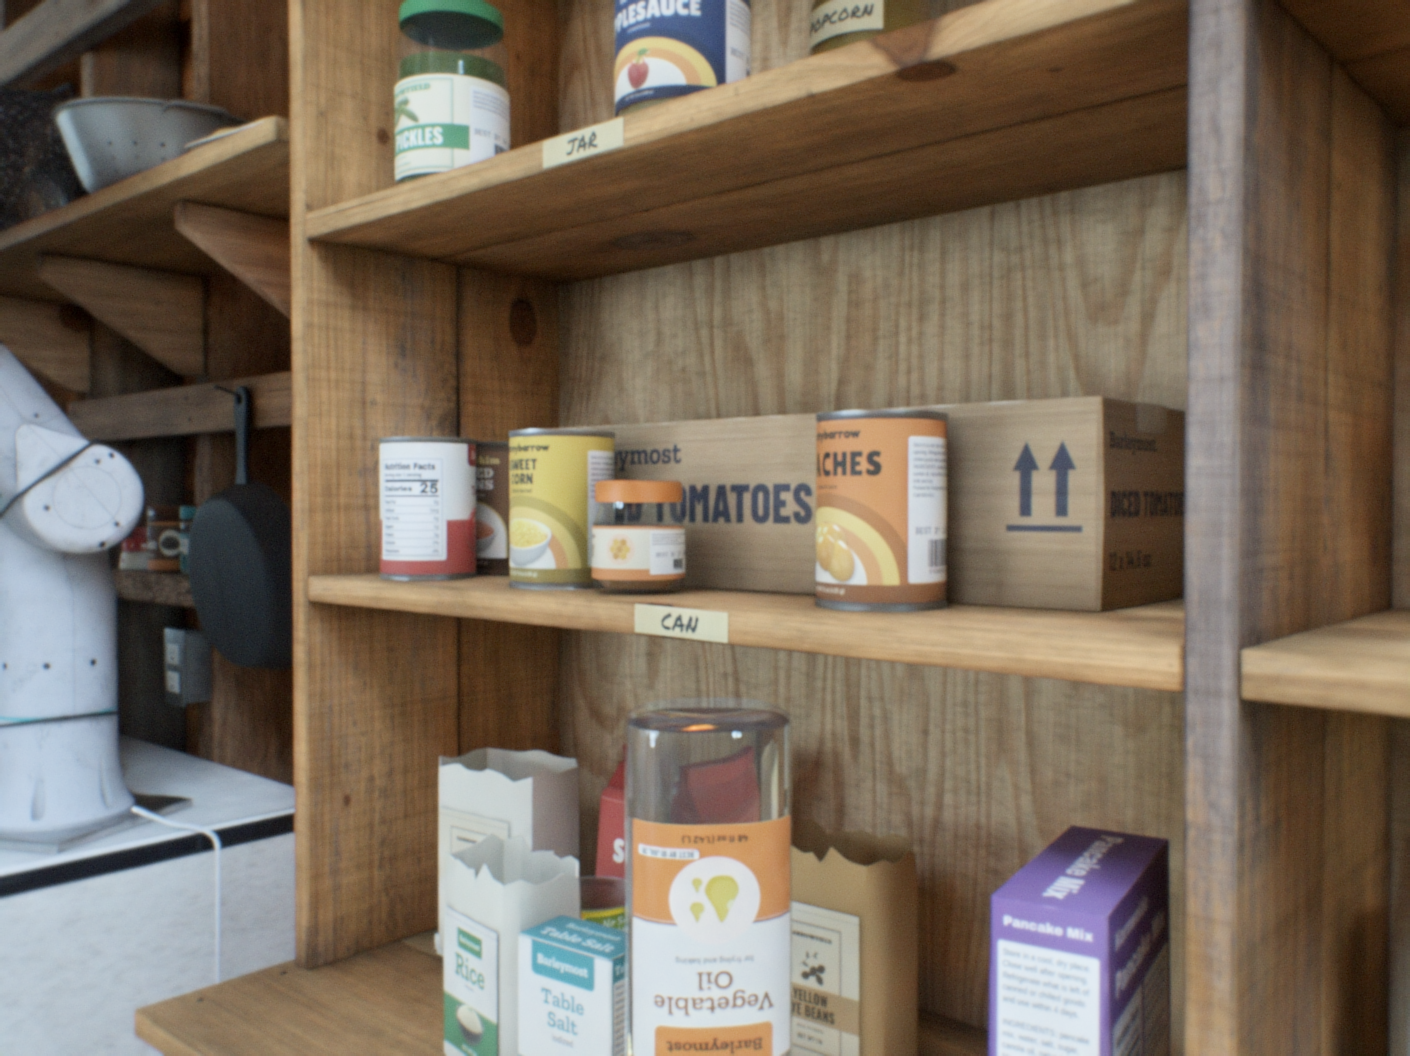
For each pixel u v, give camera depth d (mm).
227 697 1724
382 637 1036
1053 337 835
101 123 1389
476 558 988
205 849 1352
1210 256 495
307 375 979
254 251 1333
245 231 1325
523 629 1154
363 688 1022
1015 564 683
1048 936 558
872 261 935
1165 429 725
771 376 1004
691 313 1065
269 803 1456
